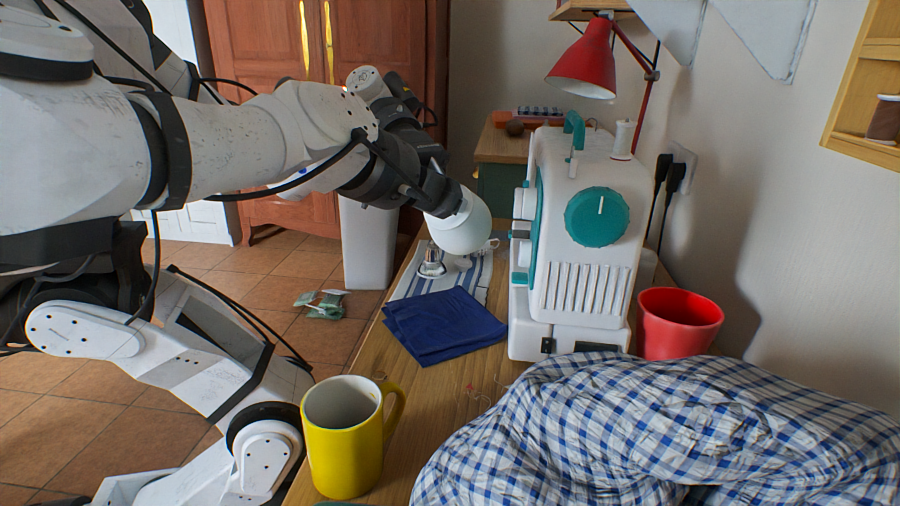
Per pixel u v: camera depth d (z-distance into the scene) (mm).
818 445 248
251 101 379
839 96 461
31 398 1618
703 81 923
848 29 533
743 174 741
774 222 647
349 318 2121
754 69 732
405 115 810
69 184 239
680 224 983
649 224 1114
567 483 312
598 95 902
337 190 525
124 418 1543
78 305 629
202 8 2374
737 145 767
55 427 1502
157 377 704
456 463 350
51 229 249
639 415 298
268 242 2882
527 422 339
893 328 442
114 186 255
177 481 897
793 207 608
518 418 345
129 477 951
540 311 615
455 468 347
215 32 2300
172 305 804
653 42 1274
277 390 790
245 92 2404
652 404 297
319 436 426
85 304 635
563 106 2765
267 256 2699
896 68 440
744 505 287
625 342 616
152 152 268
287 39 2266
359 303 2243
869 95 453
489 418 372
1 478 1327
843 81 457
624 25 1627
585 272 581
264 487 796
